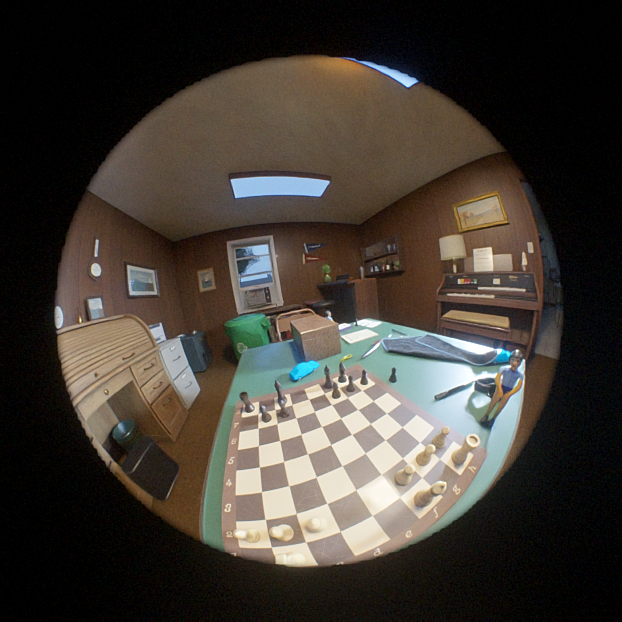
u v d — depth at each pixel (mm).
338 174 1283
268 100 316
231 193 1290
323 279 2847
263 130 584
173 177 674
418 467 90
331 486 102
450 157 601
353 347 539
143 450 231
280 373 437
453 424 129
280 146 795
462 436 94
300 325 551
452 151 505
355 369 372
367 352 454
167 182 684
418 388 247
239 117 401
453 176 815
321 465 136
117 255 651
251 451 162
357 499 78
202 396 1168
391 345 479
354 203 2012
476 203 727
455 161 618
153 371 659
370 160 1011
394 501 60
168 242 1649
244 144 677
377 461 123
